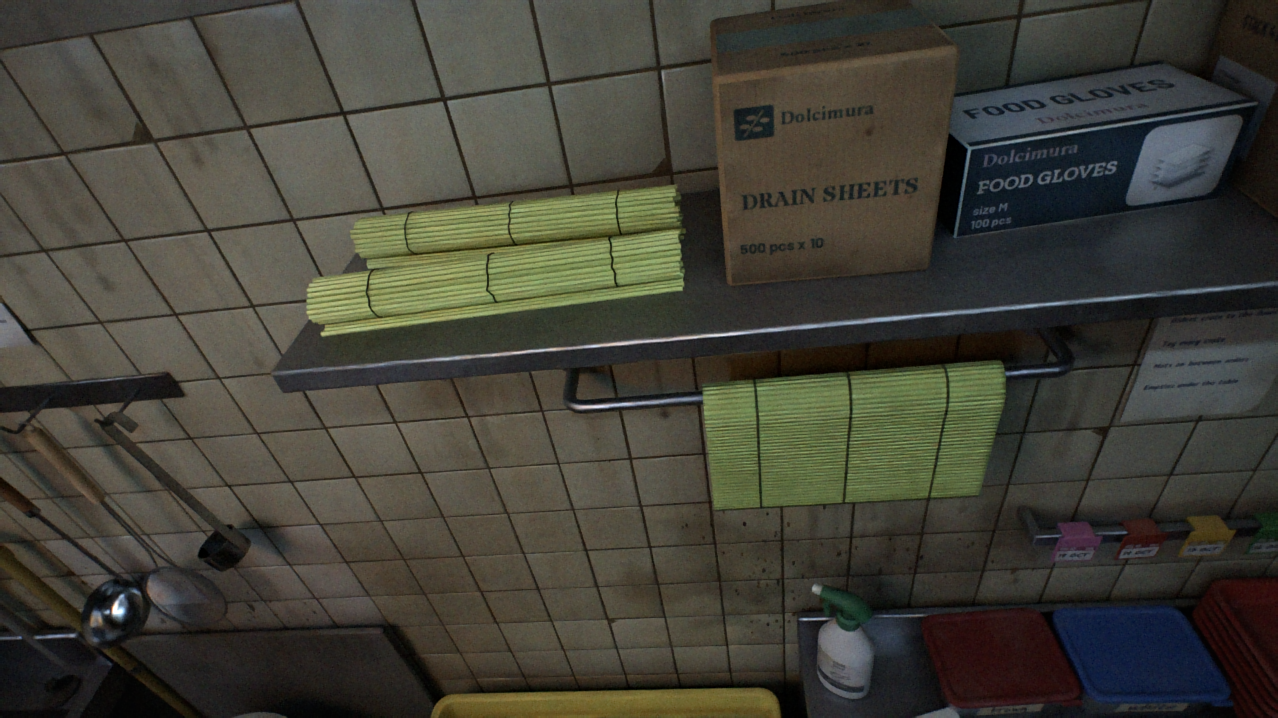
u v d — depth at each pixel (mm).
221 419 921
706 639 1216
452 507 1015
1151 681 951
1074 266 489
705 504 983
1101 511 948
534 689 1370
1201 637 1012
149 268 771
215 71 629
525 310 553
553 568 1101
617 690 1262
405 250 634
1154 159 505
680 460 926
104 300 803
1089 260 492
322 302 549
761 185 478
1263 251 470
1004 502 948
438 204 703
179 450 966
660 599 1145
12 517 1090
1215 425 839
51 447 887
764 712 1247
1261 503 922
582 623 1203
